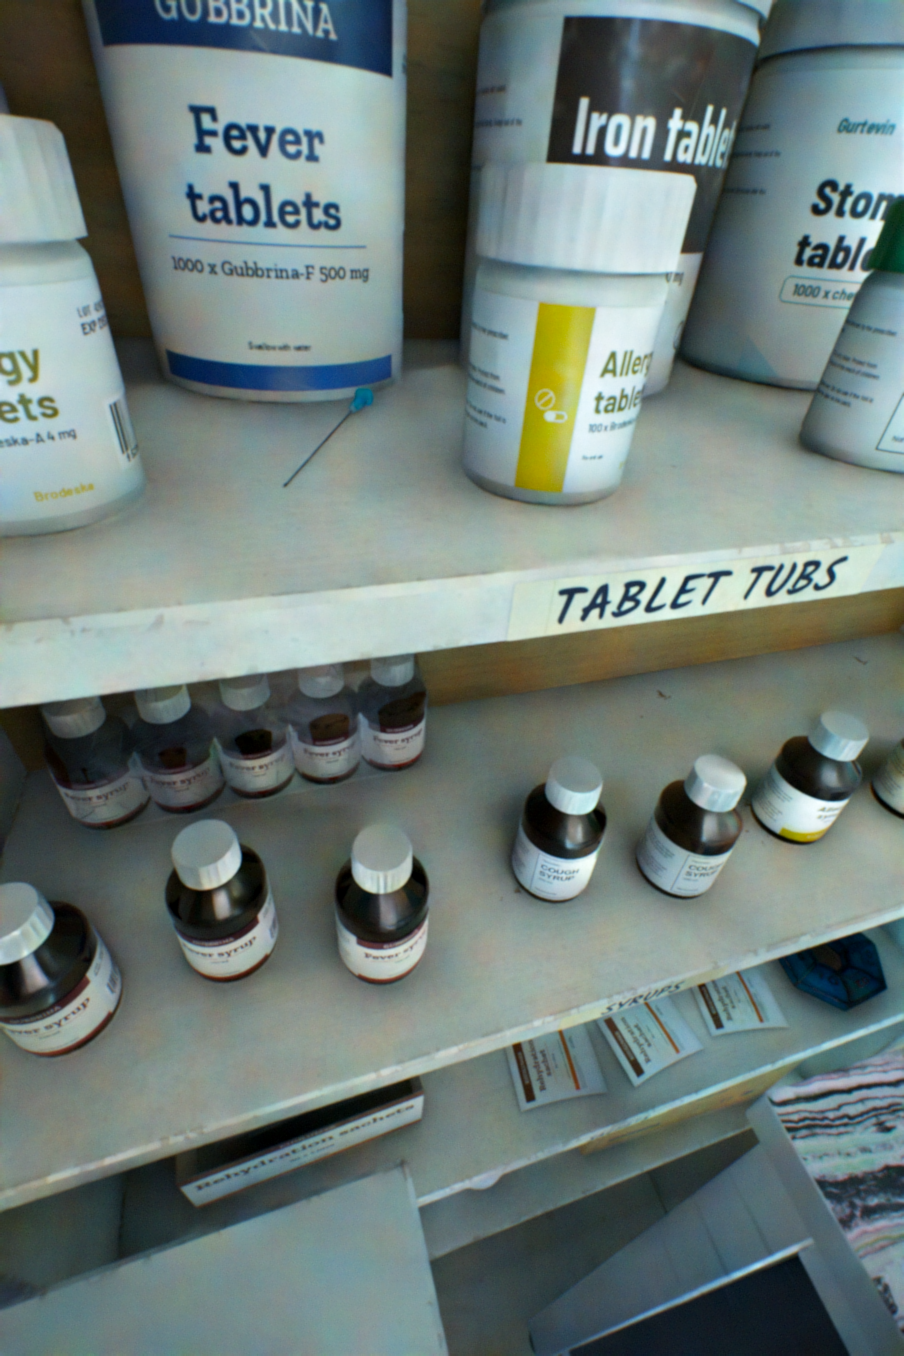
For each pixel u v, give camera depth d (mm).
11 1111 295
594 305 143
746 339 305
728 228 298
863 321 204
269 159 191
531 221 137
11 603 122
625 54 200
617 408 161
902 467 214
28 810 430
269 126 186
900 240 189
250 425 215
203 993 342
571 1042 633
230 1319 259
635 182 129
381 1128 552
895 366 199
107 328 142
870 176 255
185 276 212
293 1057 320
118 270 296
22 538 143
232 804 444
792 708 569
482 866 416
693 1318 655
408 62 281
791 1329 653
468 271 270
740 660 624
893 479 212
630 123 210
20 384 125
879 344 200
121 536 146
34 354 124
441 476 188
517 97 218
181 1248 276
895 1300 225
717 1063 632
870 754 526
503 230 142
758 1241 307
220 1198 523
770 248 283
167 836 420
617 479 179
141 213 209
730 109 221
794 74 255
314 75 183
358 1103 585
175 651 129
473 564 146
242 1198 527
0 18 239
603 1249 866
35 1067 309
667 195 134
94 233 285
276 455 194
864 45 238
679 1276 390
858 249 270
